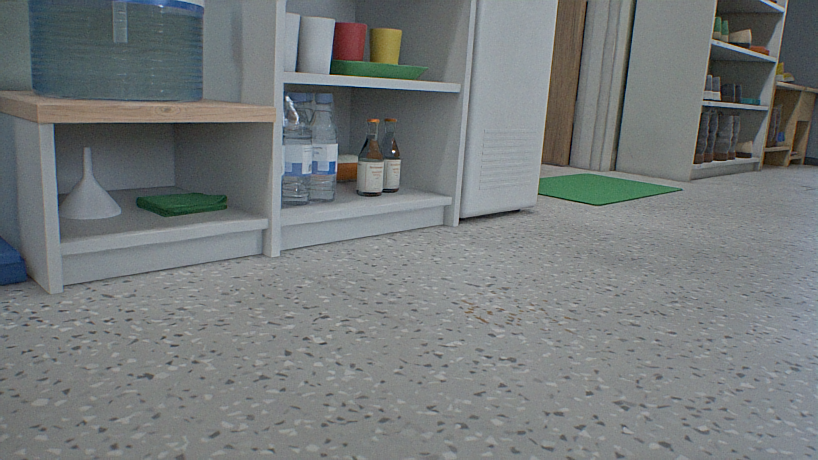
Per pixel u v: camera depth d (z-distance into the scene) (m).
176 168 1.333
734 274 1.193
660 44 2.557
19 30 1.103
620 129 2.762
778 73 3.214
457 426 0.595
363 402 0.628
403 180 1.539
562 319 0.896
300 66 1.163
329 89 1.586
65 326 0.756
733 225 1.688
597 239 1.412
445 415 0.613
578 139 2.743
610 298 1.003
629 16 2.622
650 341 0.834
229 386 0.641
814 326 0.929
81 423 0.553
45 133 0.811
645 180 2.509
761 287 1.117
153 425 0.559
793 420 0.640
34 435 0.528
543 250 1.282
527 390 0.676
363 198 1.342
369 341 0.778
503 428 0.596
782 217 1.870
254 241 1.110
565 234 1.441
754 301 1.033
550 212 1.695
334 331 0.801
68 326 0.756
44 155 0.815
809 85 3.785
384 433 0.575
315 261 1.101
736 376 0.740
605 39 2.598
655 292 1.049
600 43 2.604
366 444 0.555
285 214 1.138
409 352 0.753
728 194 2.280
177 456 0.517
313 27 1.133
